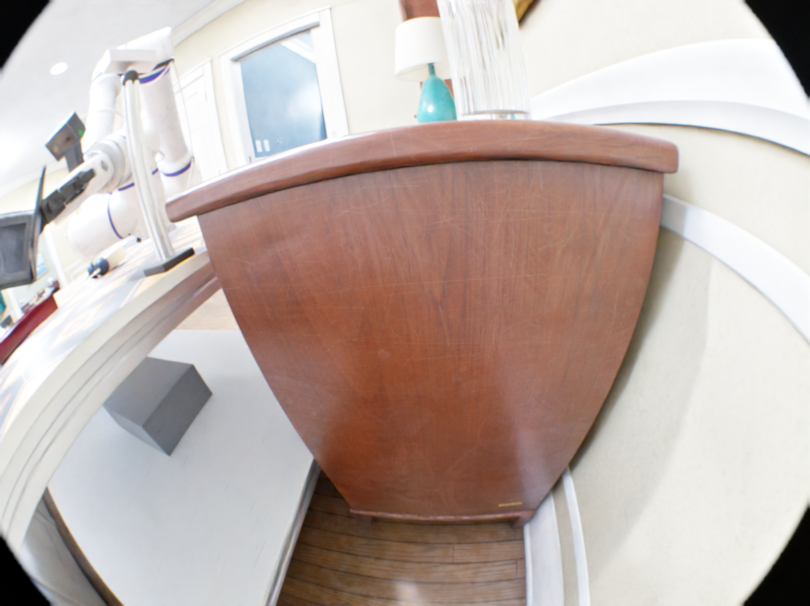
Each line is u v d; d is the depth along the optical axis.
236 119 1.744
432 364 0.274
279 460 0.587
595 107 0.235
